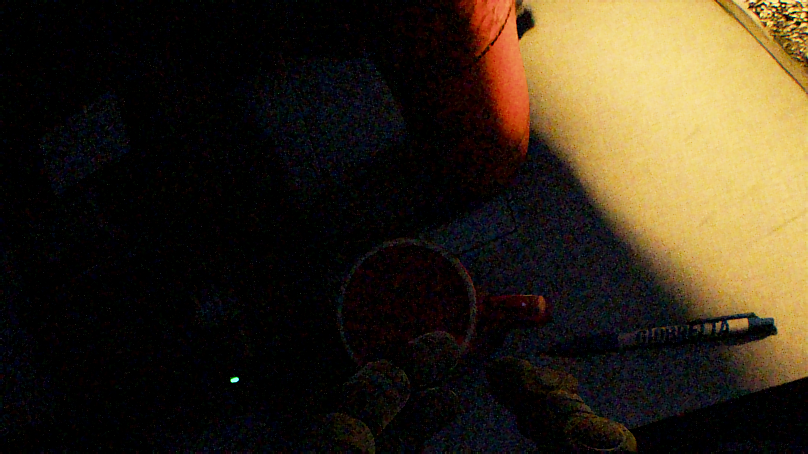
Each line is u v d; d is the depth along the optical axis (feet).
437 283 0.809
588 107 1.000
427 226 1.112
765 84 0.917
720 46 0.928
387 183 1.124
